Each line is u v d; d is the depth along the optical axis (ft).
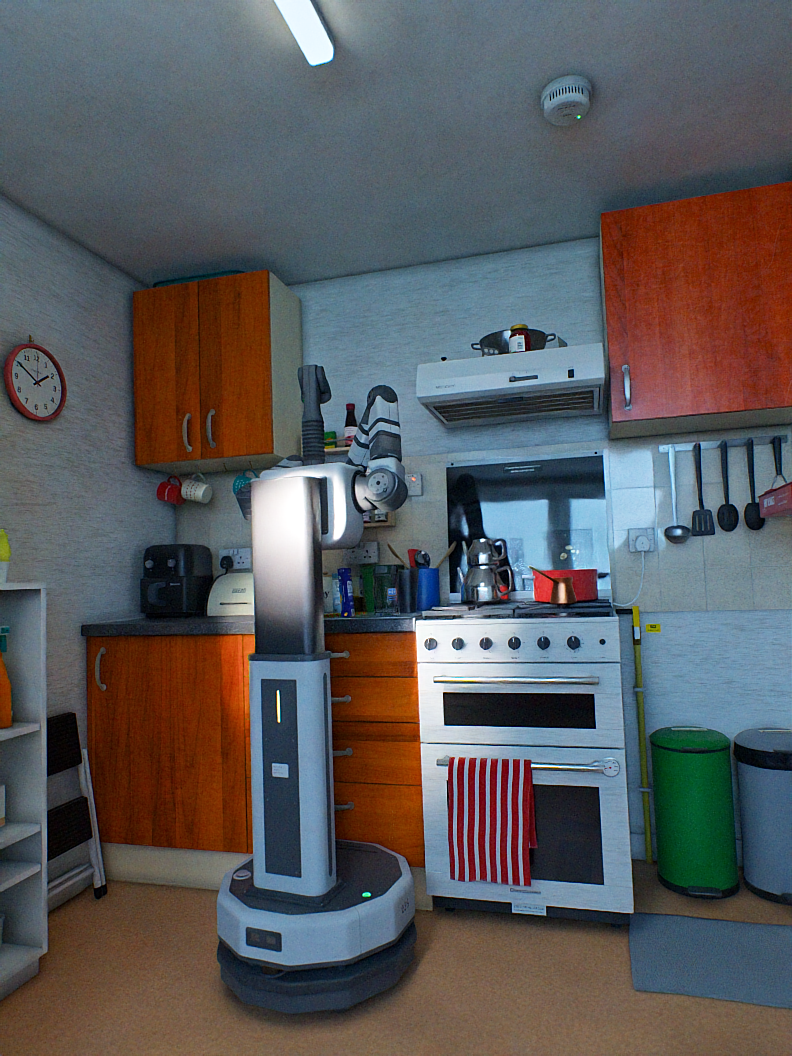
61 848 7.164
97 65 5.499
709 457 8.125
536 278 8.800
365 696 7.155
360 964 5.494
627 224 7.511
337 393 9.454
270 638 5.866
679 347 7.306
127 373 9.102
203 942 6.595
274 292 8.820
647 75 5.833
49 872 7.398
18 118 6.083
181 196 7.395
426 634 6.934
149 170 6.912
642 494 8.305
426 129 6.433
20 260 7.445
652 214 7.446
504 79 5.819
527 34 5.342
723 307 7.209
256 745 5.818
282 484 5.885
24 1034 5.323
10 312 7.277
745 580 7.957
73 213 7.653
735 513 7.918
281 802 5.694
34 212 7.604
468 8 5.076
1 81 5.634
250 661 5.888
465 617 7.288
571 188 7.514
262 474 6.414
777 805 6.977
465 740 6.758
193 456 8.810
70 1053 5.086
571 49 5.512
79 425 8.186
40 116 6.067
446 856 6.752
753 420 7.632
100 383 8.582
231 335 8.749
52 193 7.252
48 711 7.500
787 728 7.791
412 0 4.988
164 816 7.712
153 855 7.946
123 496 8.896
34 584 6.222
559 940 6.400
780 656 7.846
